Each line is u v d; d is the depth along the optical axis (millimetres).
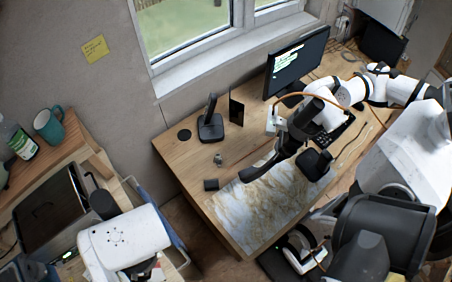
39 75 526
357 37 1801
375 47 1519
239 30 1151
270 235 853
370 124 1112
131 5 702
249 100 1201
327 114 527
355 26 1745
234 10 1053
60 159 588
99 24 568
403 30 1203
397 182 306
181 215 1644
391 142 327
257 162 1018
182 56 1045
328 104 526
